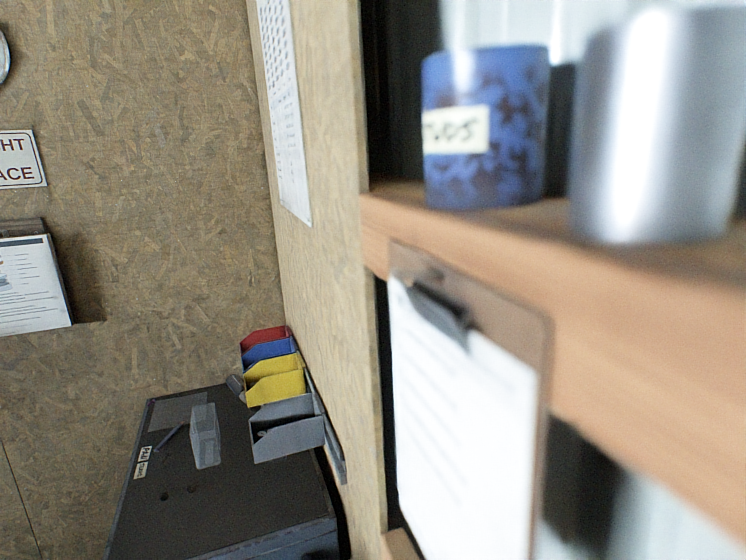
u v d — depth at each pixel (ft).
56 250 4.325
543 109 1.112
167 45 4.176
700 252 0.651
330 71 1.830
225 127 4.514
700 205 0.681
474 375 0.986
